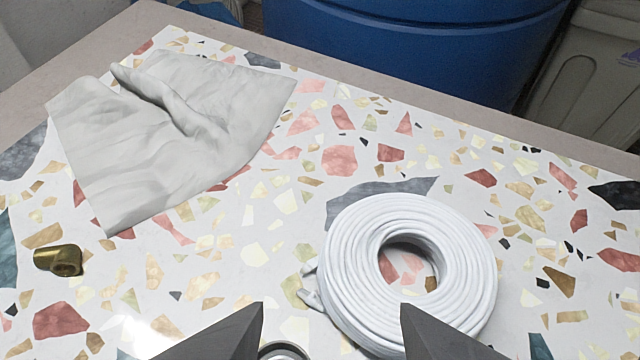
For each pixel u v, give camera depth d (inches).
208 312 15.99
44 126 21.75
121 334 15.38
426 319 4.16
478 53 33.92
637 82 44.85
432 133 22.35
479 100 38.86
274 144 21.49
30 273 16.73
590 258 17.97
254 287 16.67
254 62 25.65
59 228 18.04
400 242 18.16
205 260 17.33
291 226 18.48
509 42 34.06
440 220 16.33
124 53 25.96
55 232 17.92
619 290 17.10
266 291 16.59
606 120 49.96
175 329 15.56
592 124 50.88
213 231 18.20
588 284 17.22
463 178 20.49
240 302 16.27
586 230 18.85
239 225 18.43
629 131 49.74
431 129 22.53
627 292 17.05
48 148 20.83
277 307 16.20
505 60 35.74
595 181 20.64
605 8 40.88
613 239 18.60
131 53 25.99
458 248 15.53
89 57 25.60
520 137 22.52
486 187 20.19
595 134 52.04
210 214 18.73
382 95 24.29
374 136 22.07
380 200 16.90
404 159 21.14
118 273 16.85
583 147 22.21
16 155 20.49
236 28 28.04
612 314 16.46
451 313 14.02
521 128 22.96
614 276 17.48
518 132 22.76
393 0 30.43
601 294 16.96
